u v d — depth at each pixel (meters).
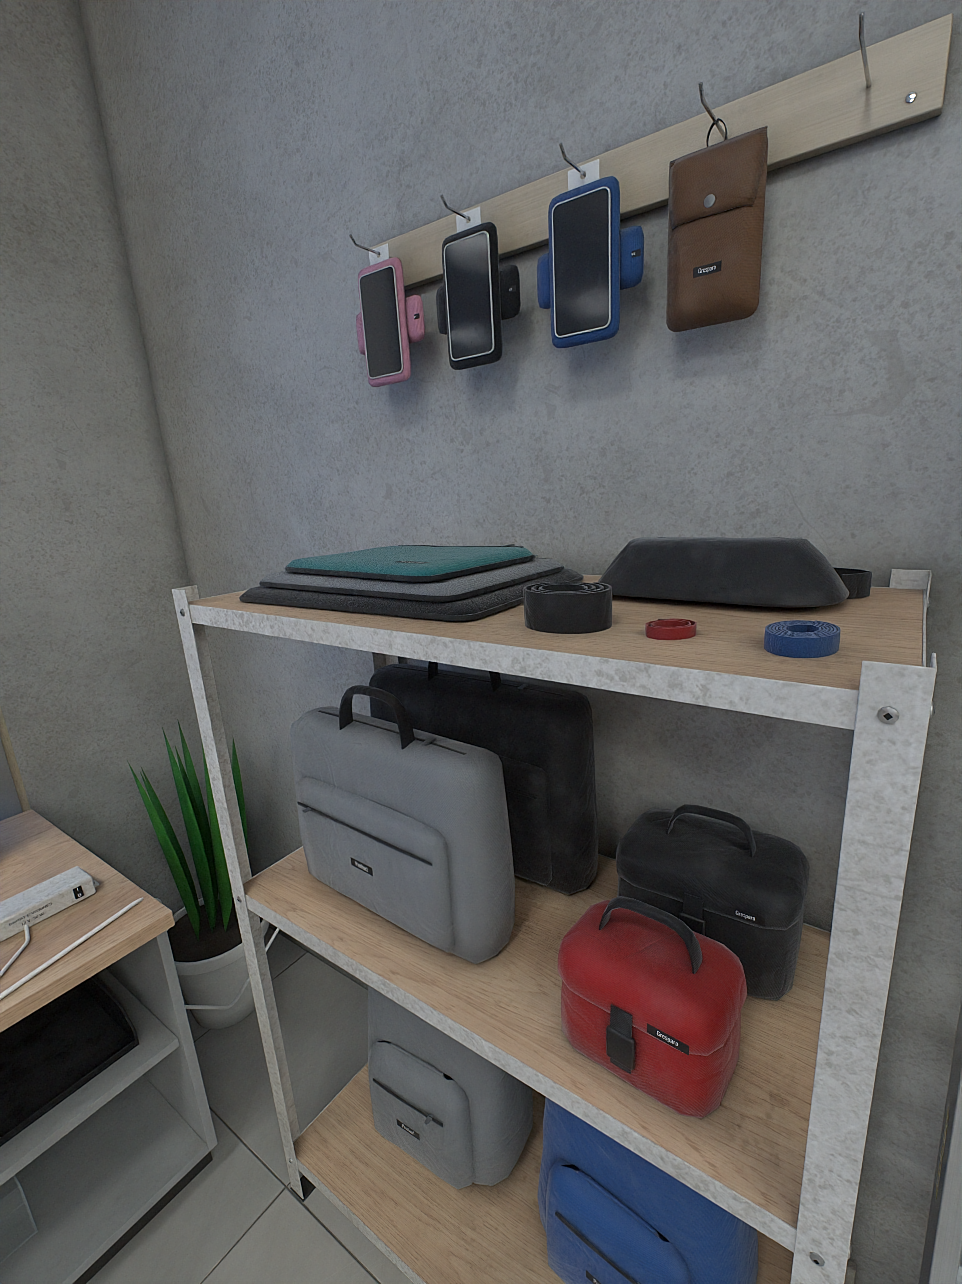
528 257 0.804
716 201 0.606
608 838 0.966
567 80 0.721
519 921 0.822
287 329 1.107
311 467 1.163
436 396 0.948
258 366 1.180
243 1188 1.105
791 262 0.636
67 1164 1.072
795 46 0.591
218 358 1.248
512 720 0.838
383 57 0.856
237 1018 1.452
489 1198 0.982
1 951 0.878
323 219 0.993
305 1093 1.276
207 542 1.450
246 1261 0.999
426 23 0.806
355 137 0.917
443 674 0.947
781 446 0.684
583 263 0.700
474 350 0.814
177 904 1.618
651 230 0.708
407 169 0.878
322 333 1.058
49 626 1.306
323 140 0.953
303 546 1.238
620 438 0.791
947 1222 0.552
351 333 1.019
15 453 1.224
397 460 1.029
